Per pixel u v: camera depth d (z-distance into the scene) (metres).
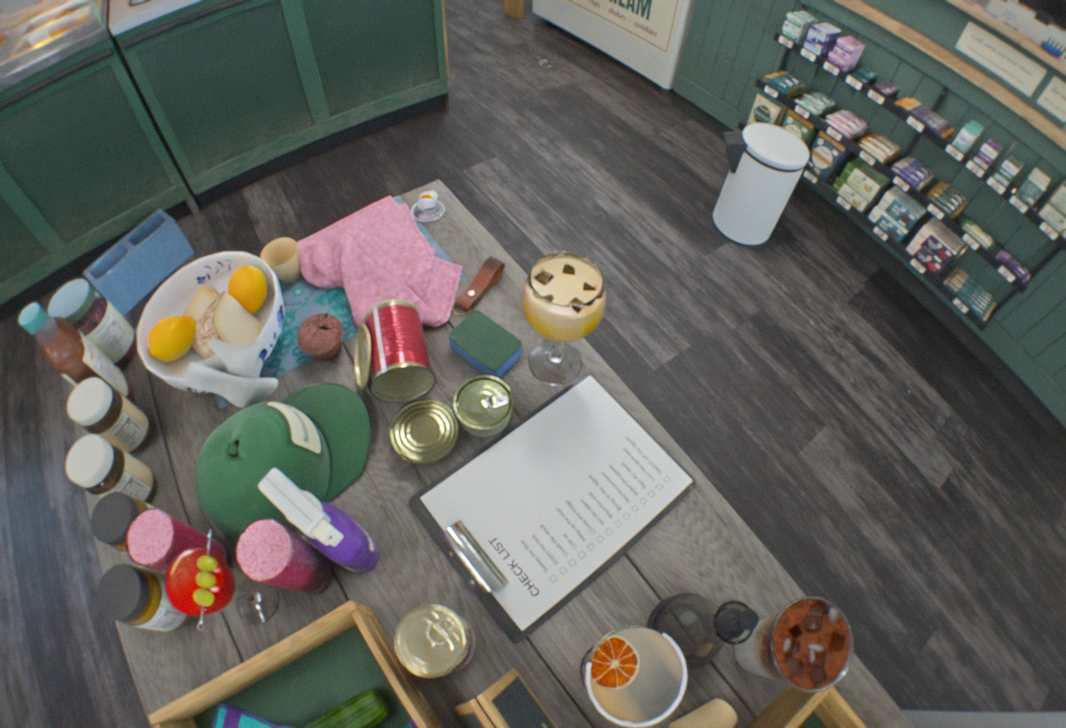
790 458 1.479
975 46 1.207
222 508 0.539
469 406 0.677
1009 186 1.334
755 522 1.368
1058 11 1.069
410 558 0.599
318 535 0.398
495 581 0.576
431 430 0.665
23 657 0.989
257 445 0.552
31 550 1.161
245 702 0.477
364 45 1.887
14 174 1.301
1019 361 1.543
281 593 0.561
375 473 0.656
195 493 0.619
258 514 0.550
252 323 0.716
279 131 1.941
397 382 0.726
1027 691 1.044
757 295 1.831
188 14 1.364
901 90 1.511
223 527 0.556
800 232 2.046
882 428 1.544
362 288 0.770
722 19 1.985
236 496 0.539
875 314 1.819
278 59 1.708
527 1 3.315
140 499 0.577
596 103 2.502
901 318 1.818
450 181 2.097
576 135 2.323
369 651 0.525
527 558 0.603
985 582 1.244
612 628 0.563
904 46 1.404
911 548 1.317
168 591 0.418
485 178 2.115
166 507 0.604
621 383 0.747
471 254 0.873
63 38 1.145
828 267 1.941
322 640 0.513
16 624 1.035
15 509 1.221
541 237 1.932
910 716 0.811
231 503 0.538
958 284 1.546
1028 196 1.190
